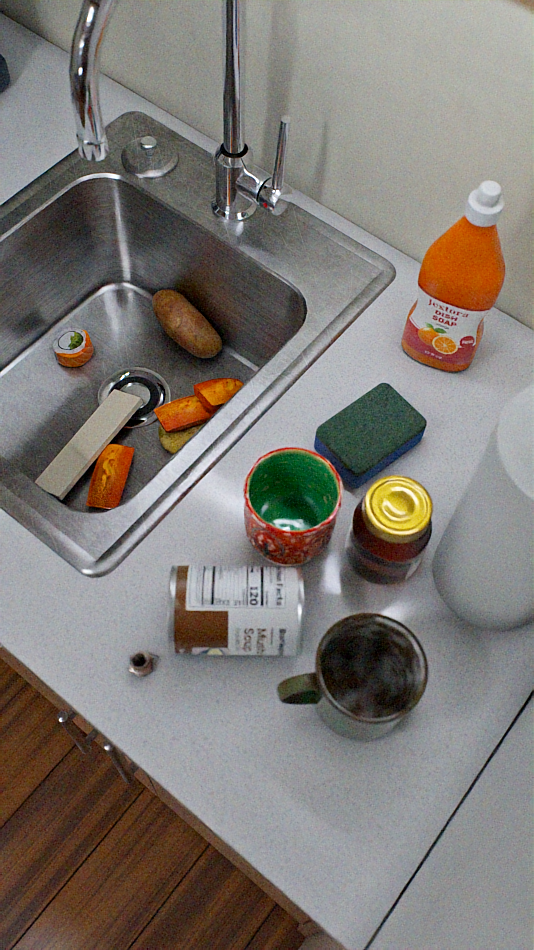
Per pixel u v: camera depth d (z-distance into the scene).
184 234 1.030
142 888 1.498
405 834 0.699
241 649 0.722
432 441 0.876
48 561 0.801
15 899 1.484
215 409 1.051
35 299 1.083
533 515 0.602
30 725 1.621
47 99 1.097
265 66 0.934
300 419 0.883
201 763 0.720
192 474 0.845
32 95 1.100
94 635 0.769
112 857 1.519
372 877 0.684
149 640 0.769
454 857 0.566
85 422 1.072
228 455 0.861
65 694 0.744
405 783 0.718
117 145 1.059
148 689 0.748
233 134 0.916
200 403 1.043
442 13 0.756
